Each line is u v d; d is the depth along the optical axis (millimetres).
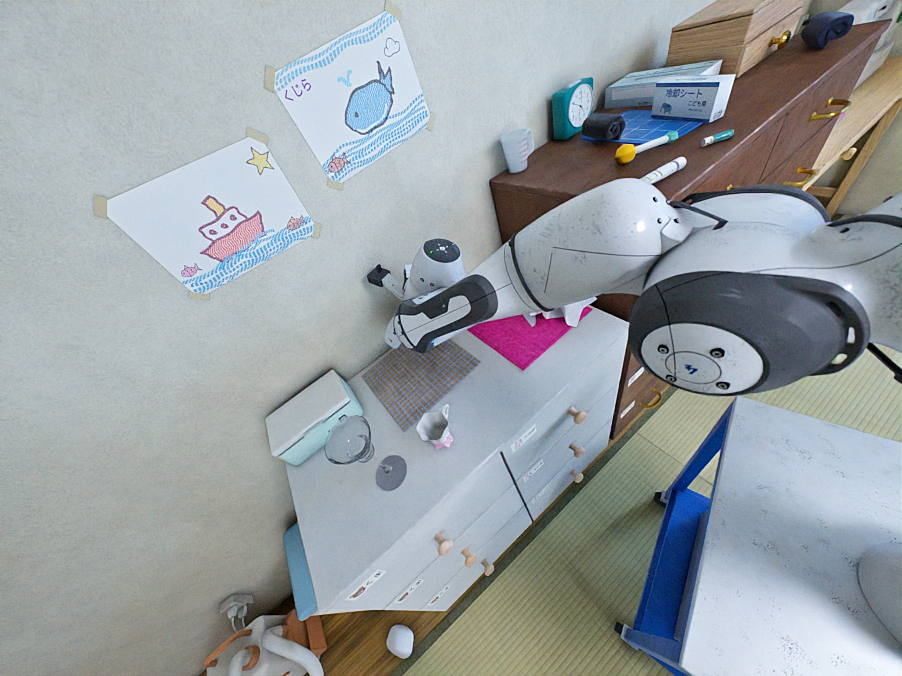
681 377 219
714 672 369
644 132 697
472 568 934
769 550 420
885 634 348
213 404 693
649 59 935
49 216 432
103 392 567
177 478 730
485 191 830
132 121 433
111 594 780
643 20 851
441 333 451
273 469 882
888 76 1141
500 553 1044
